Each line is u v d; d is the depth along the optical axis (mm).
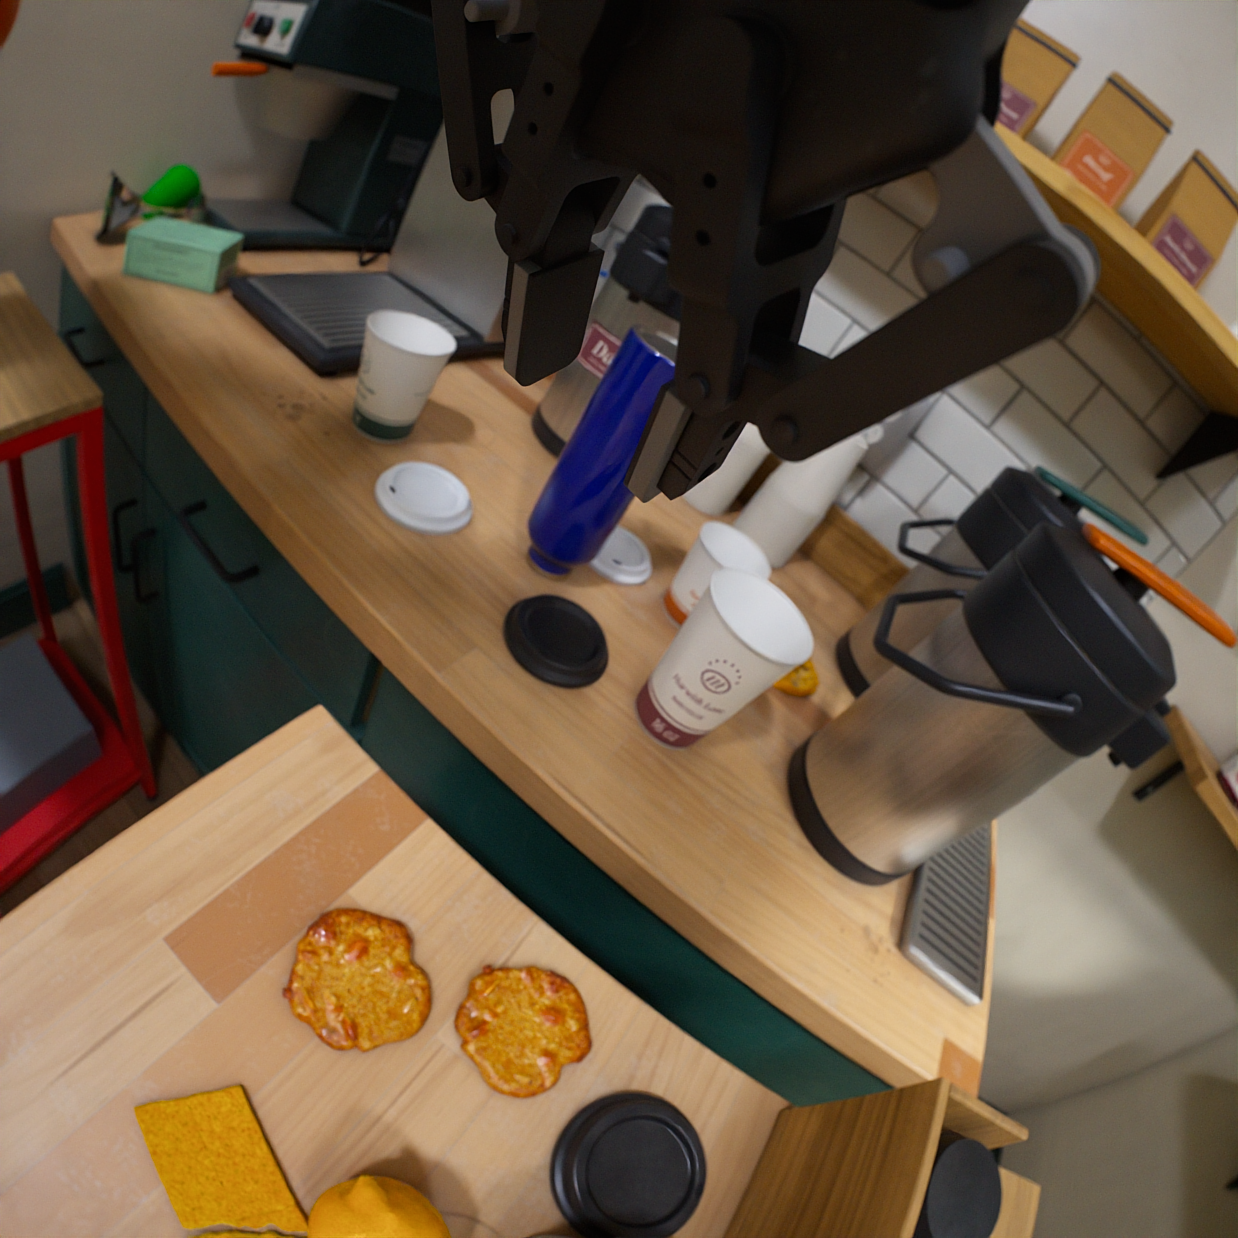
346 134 754
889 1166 196
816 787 482
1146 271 384
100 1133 132
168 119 592
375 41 576
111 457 650
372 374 509
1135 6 330
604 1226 201
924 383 74
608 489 469
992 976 1017
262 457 466
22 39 281
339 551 444
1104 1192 683
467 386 731
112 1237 98
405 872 310
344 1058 224
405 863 313
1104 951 868
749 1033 460
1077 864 846
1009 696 336
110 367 567
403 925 282
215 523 536
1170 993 811
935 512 776
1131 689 306
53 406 390
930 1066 364
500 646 465
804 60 55
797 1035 431
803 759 514
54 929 182
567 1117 251
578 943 516
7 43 267
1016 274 56
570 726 445
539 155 88
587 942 508
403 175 833
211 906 240
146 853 236
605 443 446
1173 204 377
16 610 919
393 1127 211
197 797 272
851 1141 230
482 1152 220
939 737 395
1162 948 798
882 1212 172
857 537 831
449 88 95
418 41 625
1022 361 643
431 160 694
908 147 56
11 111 350
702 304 92
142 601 682
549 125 82
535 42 92
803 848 472
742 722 546
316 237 797
